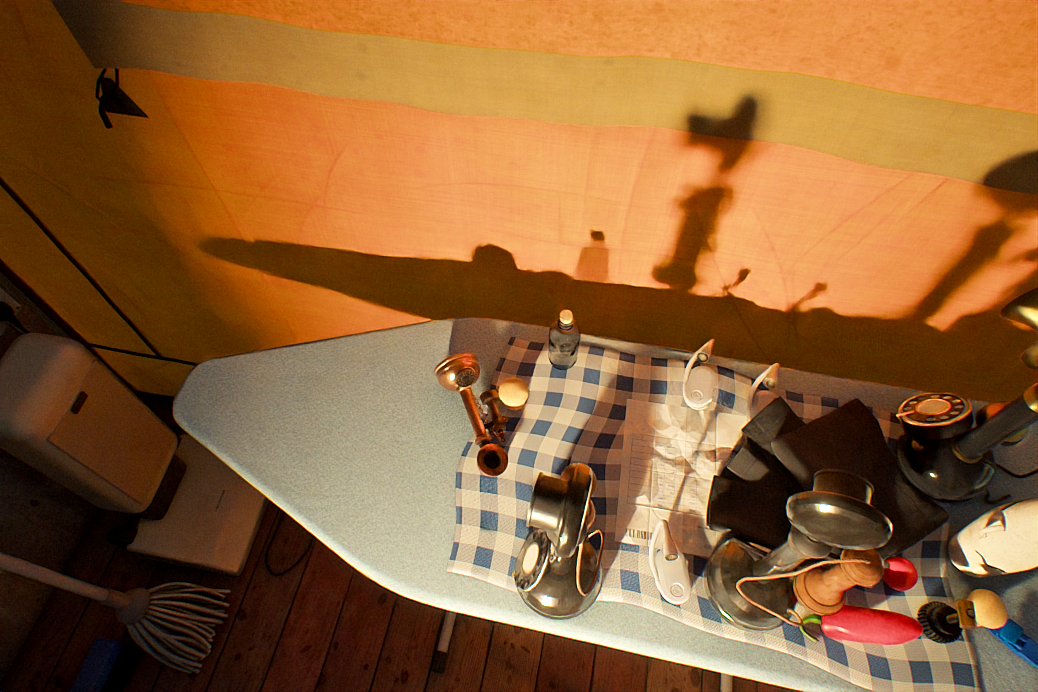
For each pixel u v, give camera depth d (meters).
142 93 0.864
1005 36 0.560
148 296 1.343
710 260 0.901
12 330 1.348
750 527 0.735
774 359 1.050
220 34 0.737
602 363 0.875
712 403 0.841
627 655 1.482
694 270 0.927
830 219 0.792
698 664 0.689
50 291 1.420
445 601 0.722
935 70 0.597
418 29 0.679
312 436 0.827
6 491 1.398
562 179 0.828
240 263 1.158
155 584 1.583
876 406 0.836
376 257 1.044
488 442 0.795
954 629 0.670
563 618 0.691
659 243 0.896
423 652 1.493
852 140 0.679
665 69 0.660
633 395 0.849
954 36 0.569
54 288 1.404
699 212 0.832
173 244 1.156
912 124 0.646
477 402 0.849
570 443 0.815
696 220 0.845
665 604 0.713
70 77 0.868
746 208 0.808
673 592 0.706
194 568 1.601
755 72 0.640
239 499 1.620
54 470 1.232
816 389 0.850
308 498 0.785
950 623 0.673
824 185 0.753
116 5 0.724
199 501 1.609
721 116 0.690
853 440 0.785
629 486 0.784
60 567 1.587
